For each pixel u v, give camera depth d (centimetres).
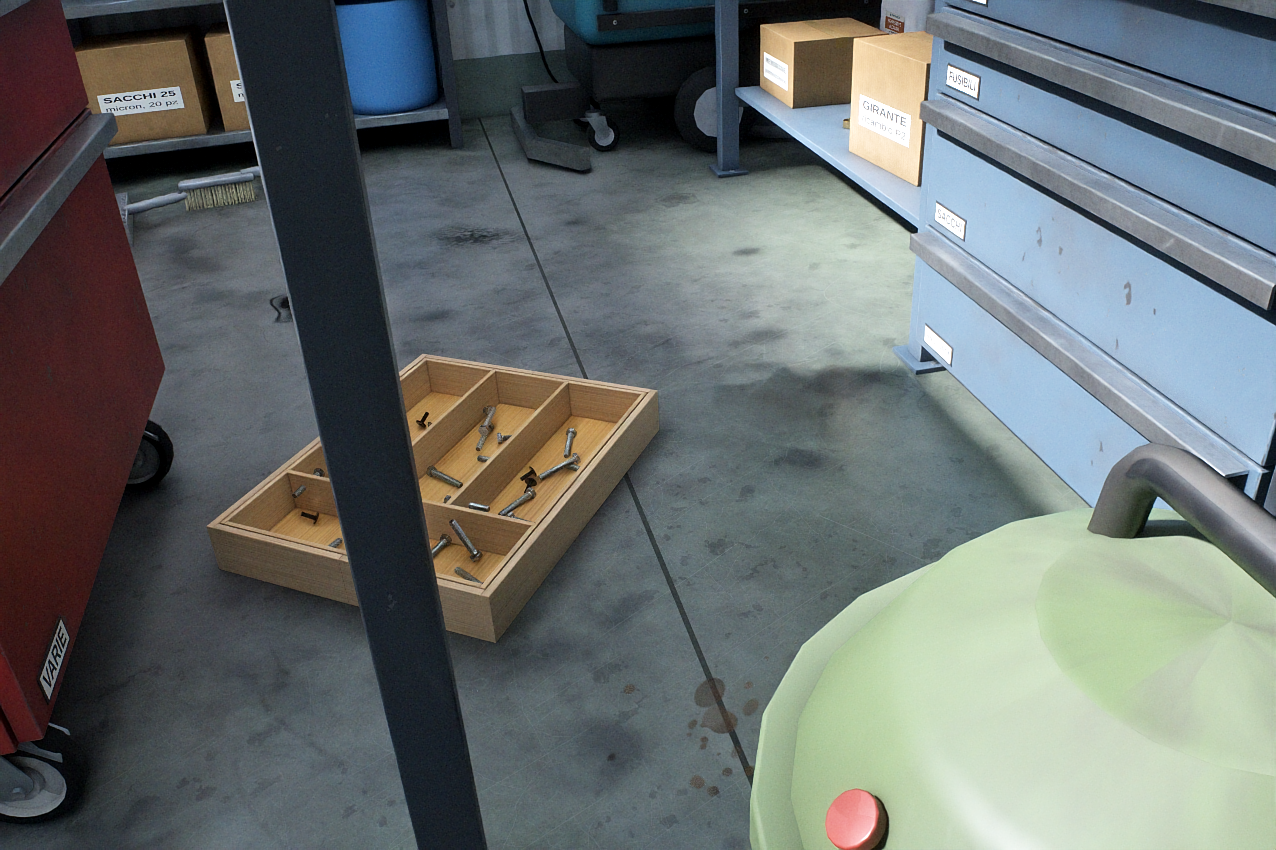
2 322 85.7
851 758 39.7
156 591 117.9
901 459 134.4
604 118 253.5
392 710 66.5
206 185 234.1
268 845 87.7
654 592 114.2
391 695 65.9
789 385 152.5
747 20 241.2
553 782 92.4
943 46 129.5
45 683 82.6
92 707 102.4
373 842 87.7
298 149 49.1
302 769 94.8
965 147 128.4
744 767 92.9
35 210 89.7
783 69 212.8
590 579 116.6
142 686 104.8
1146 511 41.1
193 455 143.2
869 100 174.9
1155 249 97.4
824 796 40.3
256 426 149.2
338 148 49.5
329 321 53.5
